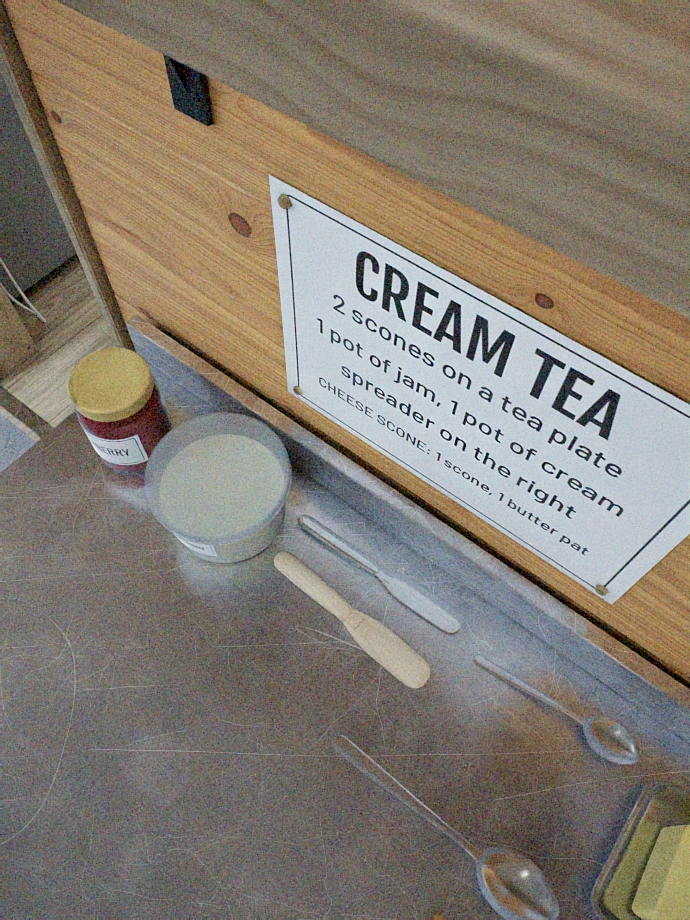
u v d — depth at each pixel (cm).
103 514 59.7
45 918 44.9
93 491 60.8
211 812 48.1
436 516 56.7
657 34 7.7
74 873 46.2
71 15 40.8
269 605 55.8
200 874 46.2
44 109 50.8
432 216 33.8
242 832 47.5
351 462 56.8
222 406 63.2
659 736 51.0
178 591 56.3
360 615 55.1
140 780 49.1
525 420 40.1
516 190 8.9
